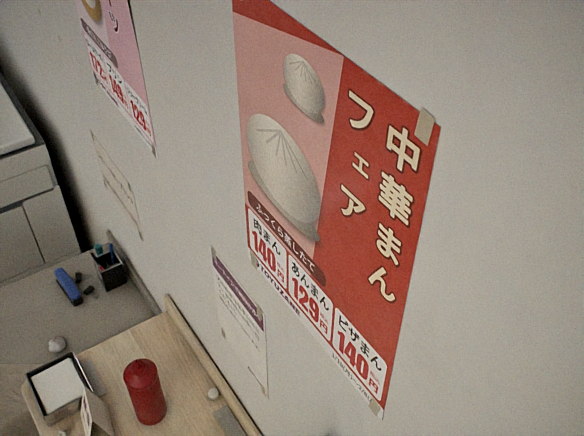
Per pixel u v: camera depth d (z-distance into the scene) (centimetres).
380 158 66.4
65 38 171.4
